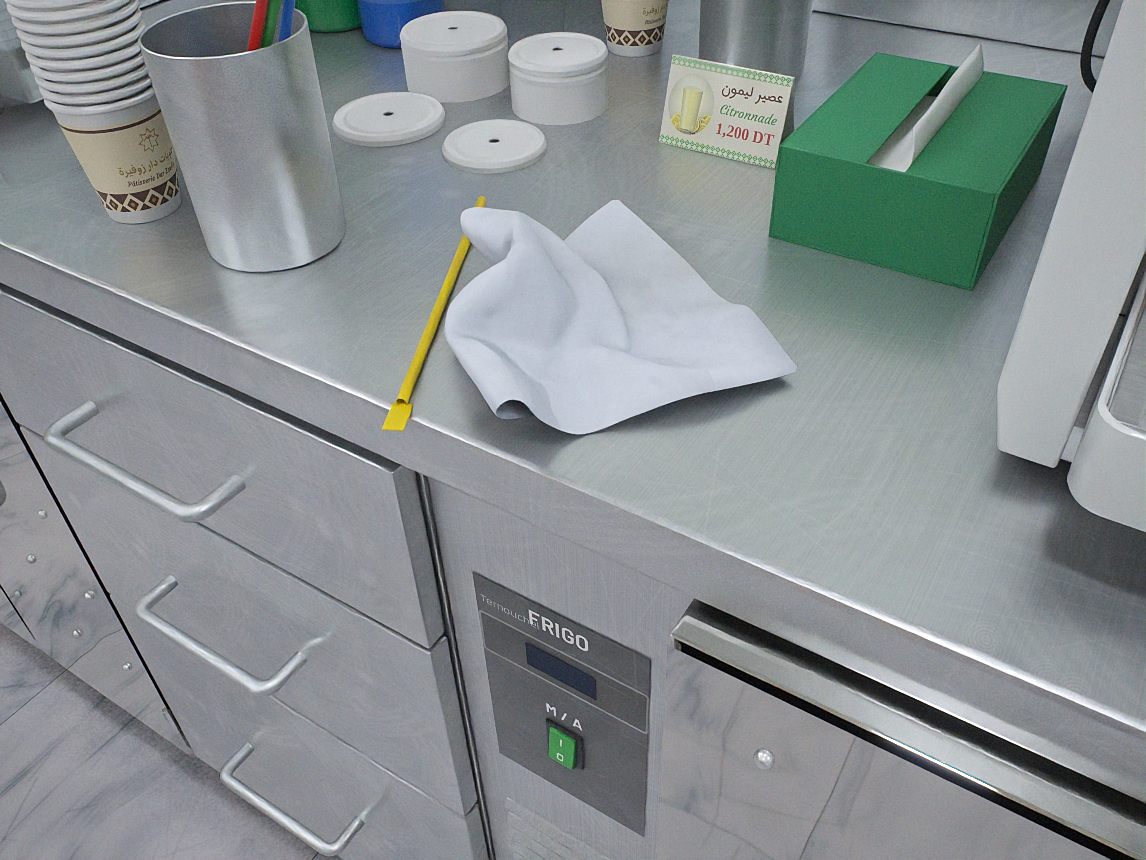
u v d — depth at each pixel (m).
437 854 0.856
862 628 0.385
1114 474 0.353
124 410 0.667
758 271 0.568
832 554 0.402
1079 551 0.399
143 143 0.603
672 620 0.489
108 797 1.244
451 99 0.769
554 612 0.548
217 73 0.503
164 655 0.970
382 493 0.536
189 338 0.555
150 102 0.595
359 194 0.657
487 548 0.547
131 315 0.578
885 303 0.539
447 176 0.673
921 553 0.401
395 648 0.648
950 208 0.524
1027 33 0.816
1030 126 0.566
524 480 0.454
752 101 0.657
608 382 0.474
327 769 0.890
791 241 0.590
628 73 0.804
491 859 0.846
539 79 0.712
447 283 0.558
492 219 0.494
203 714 1.019
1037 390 0.401
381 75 0.818
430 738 0.706
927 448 0.449
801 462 0.445
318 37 0.893
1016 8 0.810
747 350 0.489
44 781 1.264
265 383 0.536
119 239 0.621
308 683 0.783
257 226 0.563
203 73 0.502
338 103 0.776
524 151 0.686
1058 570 0.392
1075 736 0.356
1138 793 0.355
